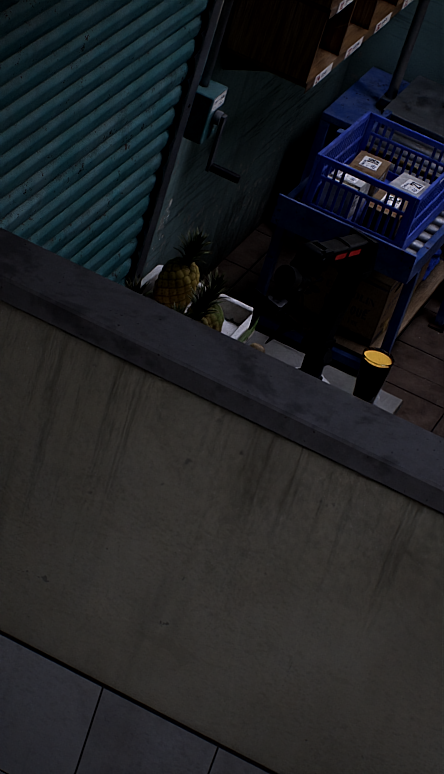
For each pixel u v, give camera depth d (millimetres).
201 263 8105
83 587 3467
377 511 3208
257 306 5999
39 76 5560
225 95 6985
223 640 3405
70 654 3531
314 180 7270
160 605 3424
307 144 8838
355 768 3408
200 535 3343
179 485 3321
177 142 6857
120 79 6162
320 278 7578
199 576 3374
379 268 7240
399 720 3340
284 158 8584
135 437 3317
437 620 3244
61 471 3394
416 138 7639
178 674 3465
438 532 3183
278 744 3445
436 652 3266
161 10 6231
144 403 3286
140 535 3386
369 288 7524
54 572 3477
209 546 3345
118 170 6525
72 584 3473
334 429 3184
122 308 3296
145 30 6170
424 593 3233
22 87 5484
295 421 3185
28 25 5360
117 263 6909
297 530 3273
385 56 8812
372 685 3334
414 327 8364
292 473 3237
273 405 3193
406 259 7190
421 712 3319
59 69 5679
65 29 5596
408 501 3181
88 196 6362
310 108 8619
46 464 3399
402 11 8710
